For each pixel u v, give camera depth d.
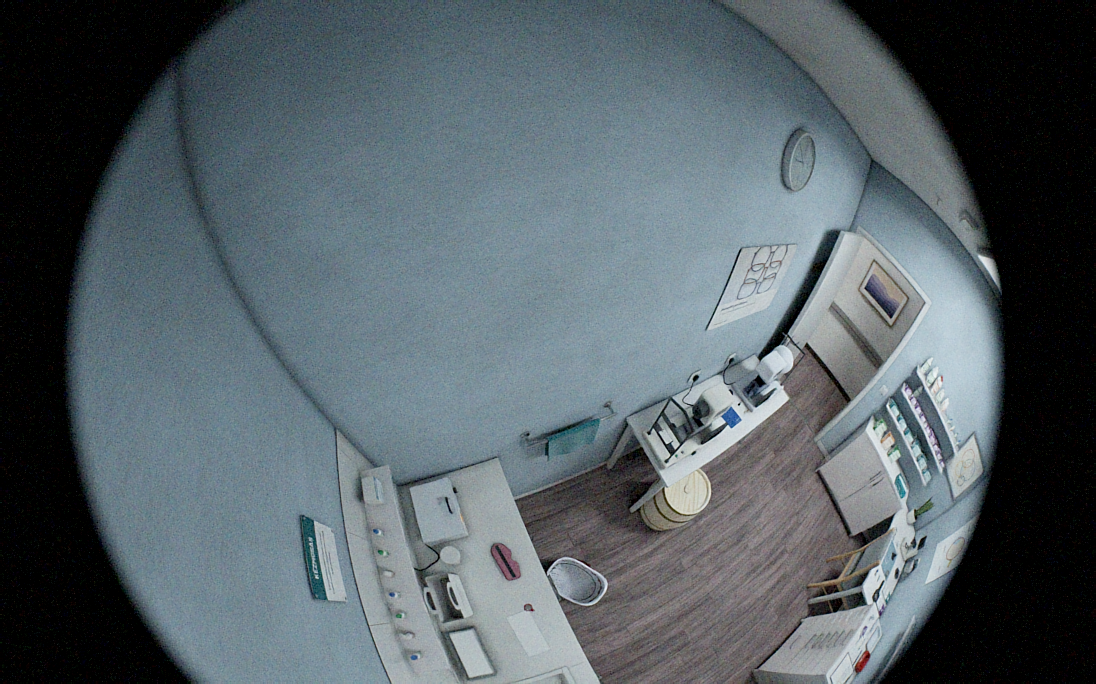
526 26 0.334
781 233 1.109
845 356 2.605
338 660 0.314
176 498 0.164
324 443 0.801
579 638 1.487
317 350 0.696
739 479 2.213
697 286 1.145
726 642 1.265
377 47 0.277
